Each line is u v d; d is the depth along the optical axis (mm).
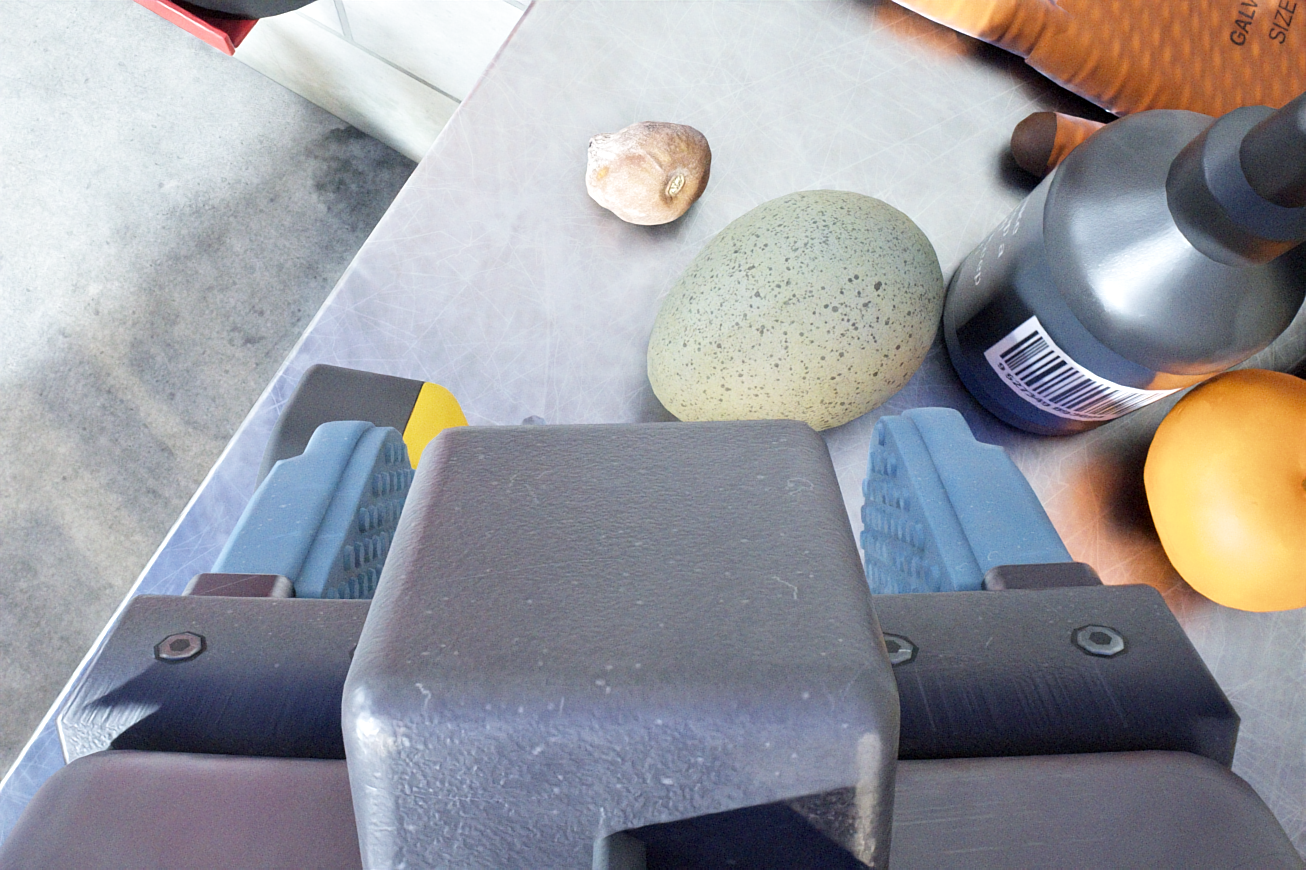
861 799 67
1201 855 76
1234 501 281
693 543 81
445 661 71
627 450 94
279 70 1289
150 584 328
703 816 68
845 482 334
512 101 375
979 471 141
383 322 352
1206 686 93
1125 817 80
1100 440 335
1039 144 348
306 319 1242
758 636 71
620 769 68
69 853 84
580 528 84
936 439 150
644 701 67
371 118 1253
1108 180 260
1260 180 222
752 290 297
